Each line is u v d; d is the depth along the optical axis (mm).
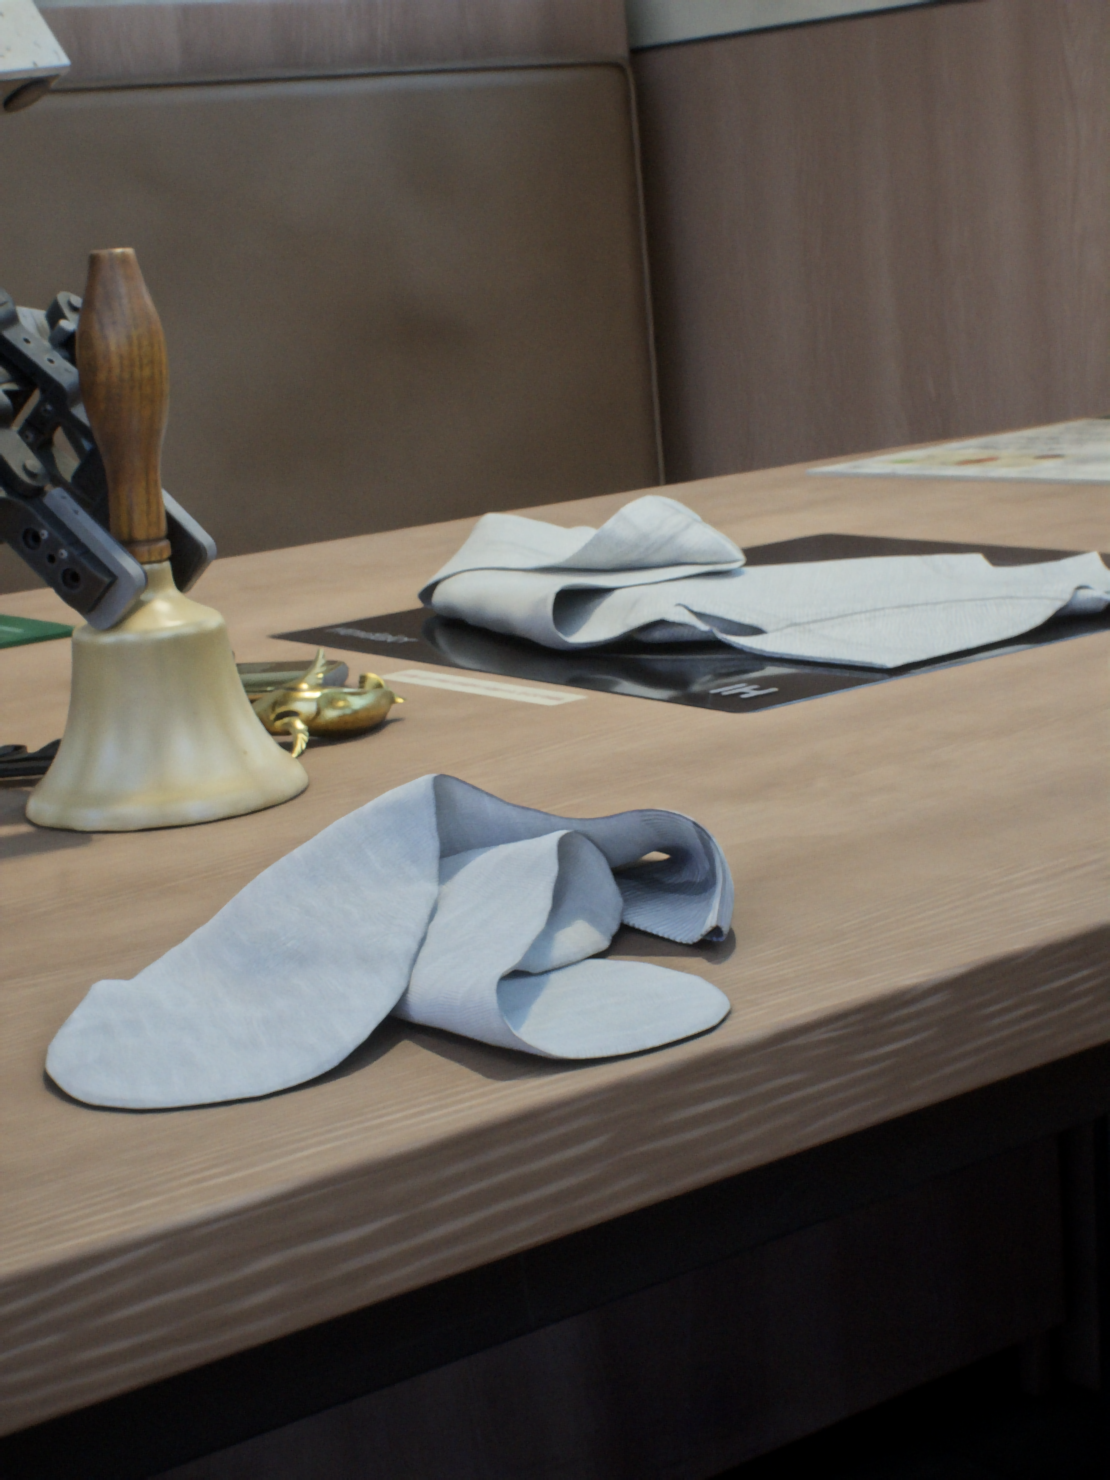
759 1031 523
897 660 892
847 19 1927
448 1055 523
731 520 1323
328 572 1258
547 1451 1676
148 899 667
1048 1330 1965
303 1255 465
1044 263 1805
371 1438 1595
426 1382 1615
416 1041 534
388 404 1952
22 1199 464
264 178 1862
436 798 598
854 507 1332
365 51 1950
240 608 1164
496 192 1972
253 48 1897
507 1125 488
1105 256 1760
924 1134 615
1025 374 1838
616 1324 1697
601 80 2029
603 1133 501
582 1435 1691
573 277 2025
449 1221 483
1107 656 880
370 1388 532
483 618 1025
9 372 775
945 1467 1873
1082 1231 1949
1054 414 1823
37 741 892
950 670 879
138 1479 503
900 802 701
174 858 708
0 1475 486
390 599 1152
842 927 589
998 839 654
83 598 744
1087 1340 1966
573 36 2056
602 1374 1695
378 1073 516
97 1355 443
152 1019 546
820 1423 1813
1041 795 695
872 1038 539
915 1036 547
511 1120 488
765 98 2002
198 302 1848
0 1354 433
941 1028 551
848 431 1995
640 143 2060
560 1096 495
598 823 594
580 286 2030
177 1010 554
